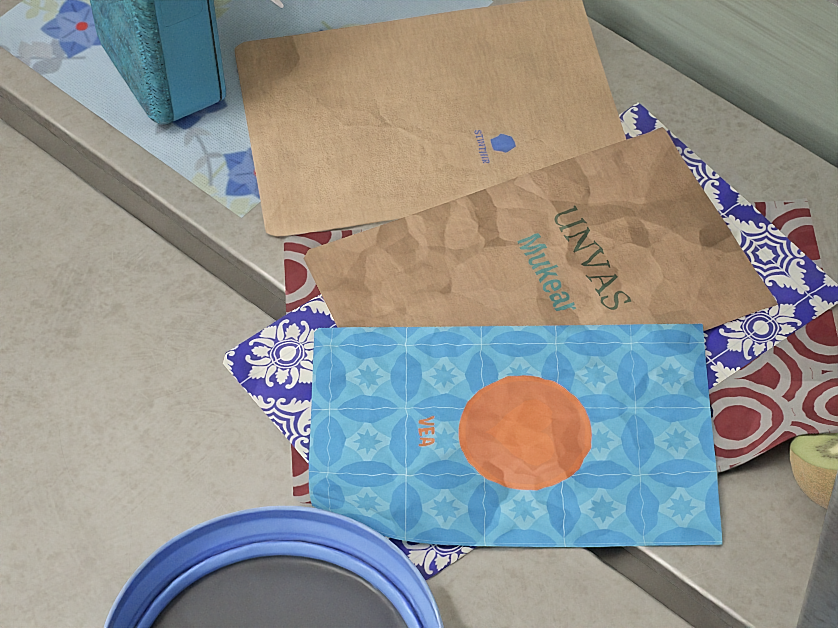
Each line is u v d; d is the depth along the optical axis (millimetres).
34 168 1327
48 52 1383
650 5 1402
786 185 1308
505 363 1228
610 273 1267
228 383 1231
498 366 1227
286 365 1234
